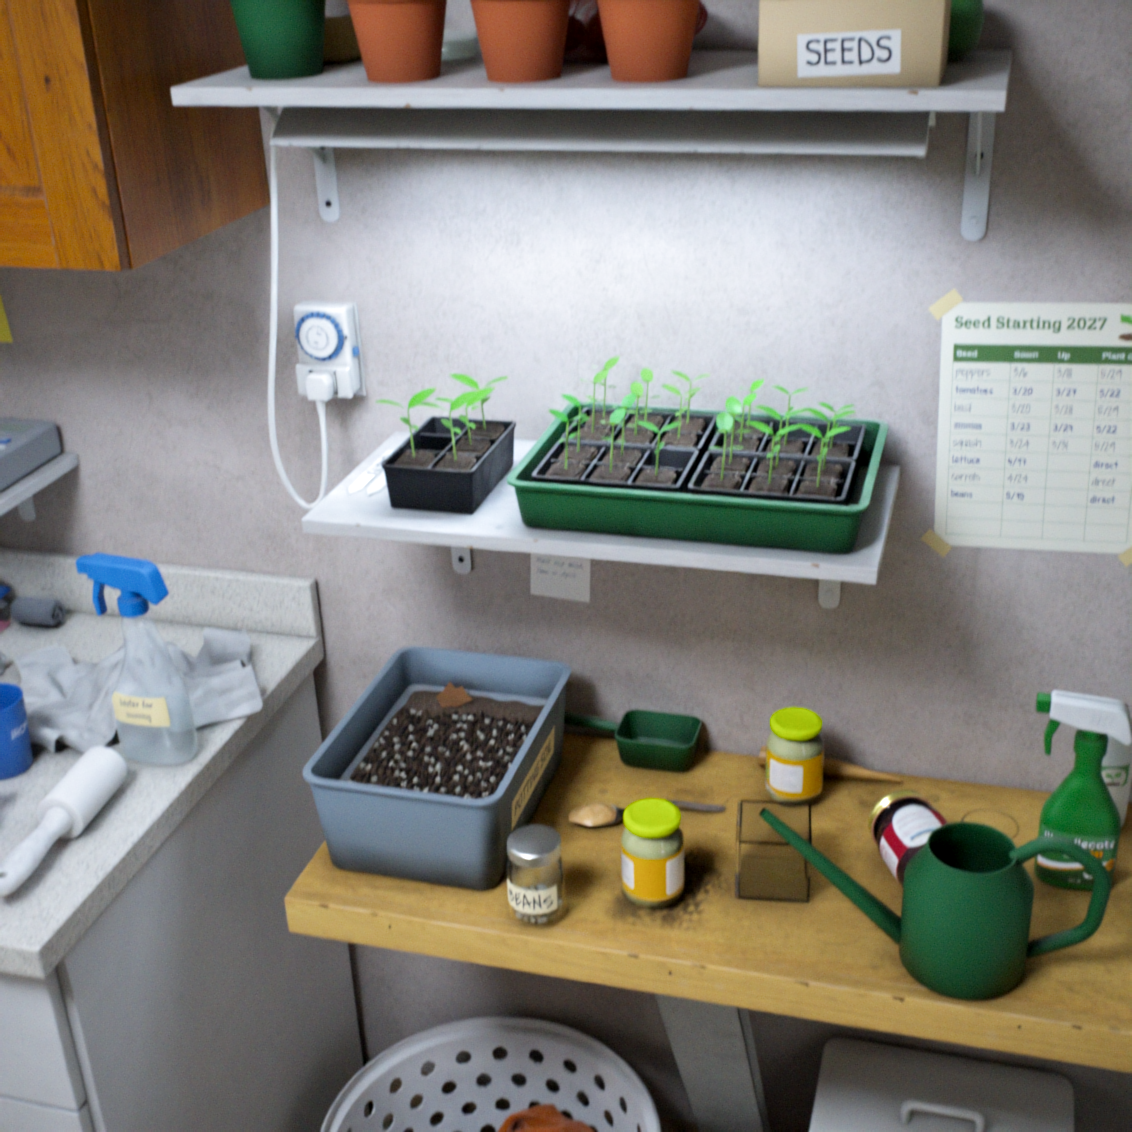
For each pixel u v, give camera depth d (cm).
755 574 175.1
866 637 174.6
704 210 158.2
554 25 132.7
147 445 191.1
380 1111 207.1
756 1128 195.3
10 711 163.3
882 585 171.2
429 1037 212.1
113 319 184.4
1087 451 157.9
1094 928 143.4
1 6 136.5
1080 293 151.3
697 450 155.2
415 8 133.7
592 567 180.8
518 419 174.9
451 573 186.7
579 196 161.3
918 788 177.6
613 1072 205.4
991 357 156.5
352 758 172.6
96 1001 152.5
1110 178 145.8
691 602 179.1
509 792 161.5
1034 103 144.8
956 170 149.5
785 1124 211.1
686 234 159.9
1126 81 141.8
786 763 171.1
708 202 157.7
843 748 182.0
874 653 175.2
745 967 150.4
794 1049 204.7
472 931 157.6
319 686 200.3
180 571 195.4
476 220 165.8
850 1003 147.8
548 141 138.9
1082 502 160.5
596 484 148.8
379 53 135.9
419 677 187.6
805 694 180.2
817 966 150.2
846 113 133.4
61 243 144.6
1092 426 156.7
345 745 170.8
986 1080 191.9
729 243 159.0
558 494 148.8
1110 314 151.3
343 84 137.6
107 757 161.0
